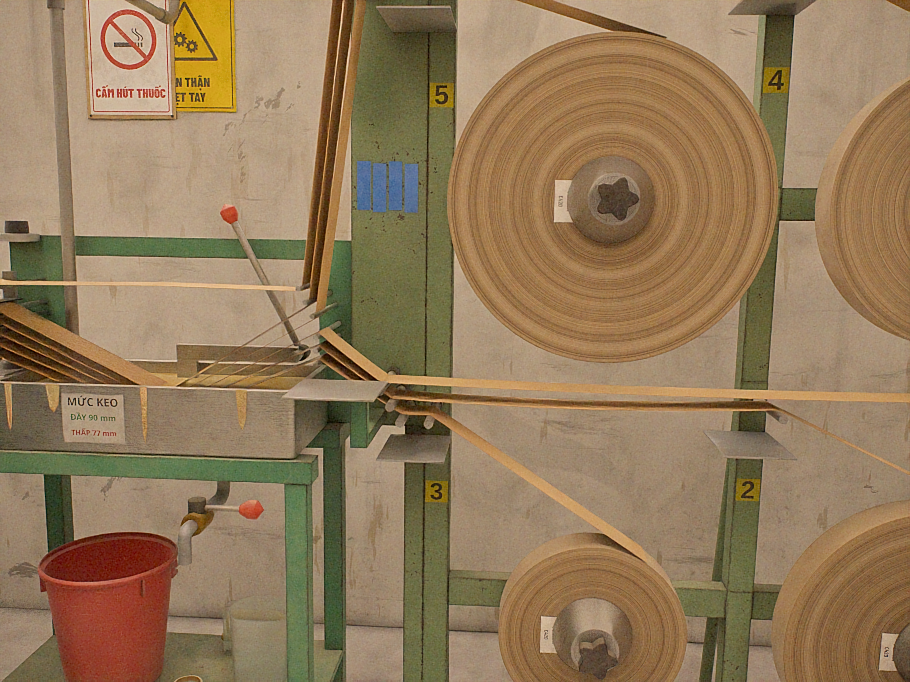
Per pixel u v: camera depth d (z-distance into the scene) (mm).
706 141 1389
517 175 1420
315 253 1475
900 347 2153
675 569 2283
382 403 1648
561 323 1451
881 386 2170
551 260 1437
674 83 1380
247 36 2163
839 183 1383
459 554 2324
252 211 2228
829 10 2049
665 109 1387
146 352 2307
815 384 2182
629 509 2268
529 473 1550
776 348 2177
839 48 2060
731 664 1672
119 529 2390
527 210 1428
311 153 2194
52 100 2225
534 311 1452
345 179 2197
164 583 1627
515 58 2121
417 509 1675
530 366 2232
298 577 1457
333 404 1685
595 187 1355
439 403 1606
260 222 2231
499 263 1444
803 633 1499
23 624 2359
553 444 2258
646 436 2236
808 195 1536
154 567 1747
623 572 1508
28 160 2254
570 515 2283
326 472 1730
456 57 1562
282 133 2192
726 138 1386
